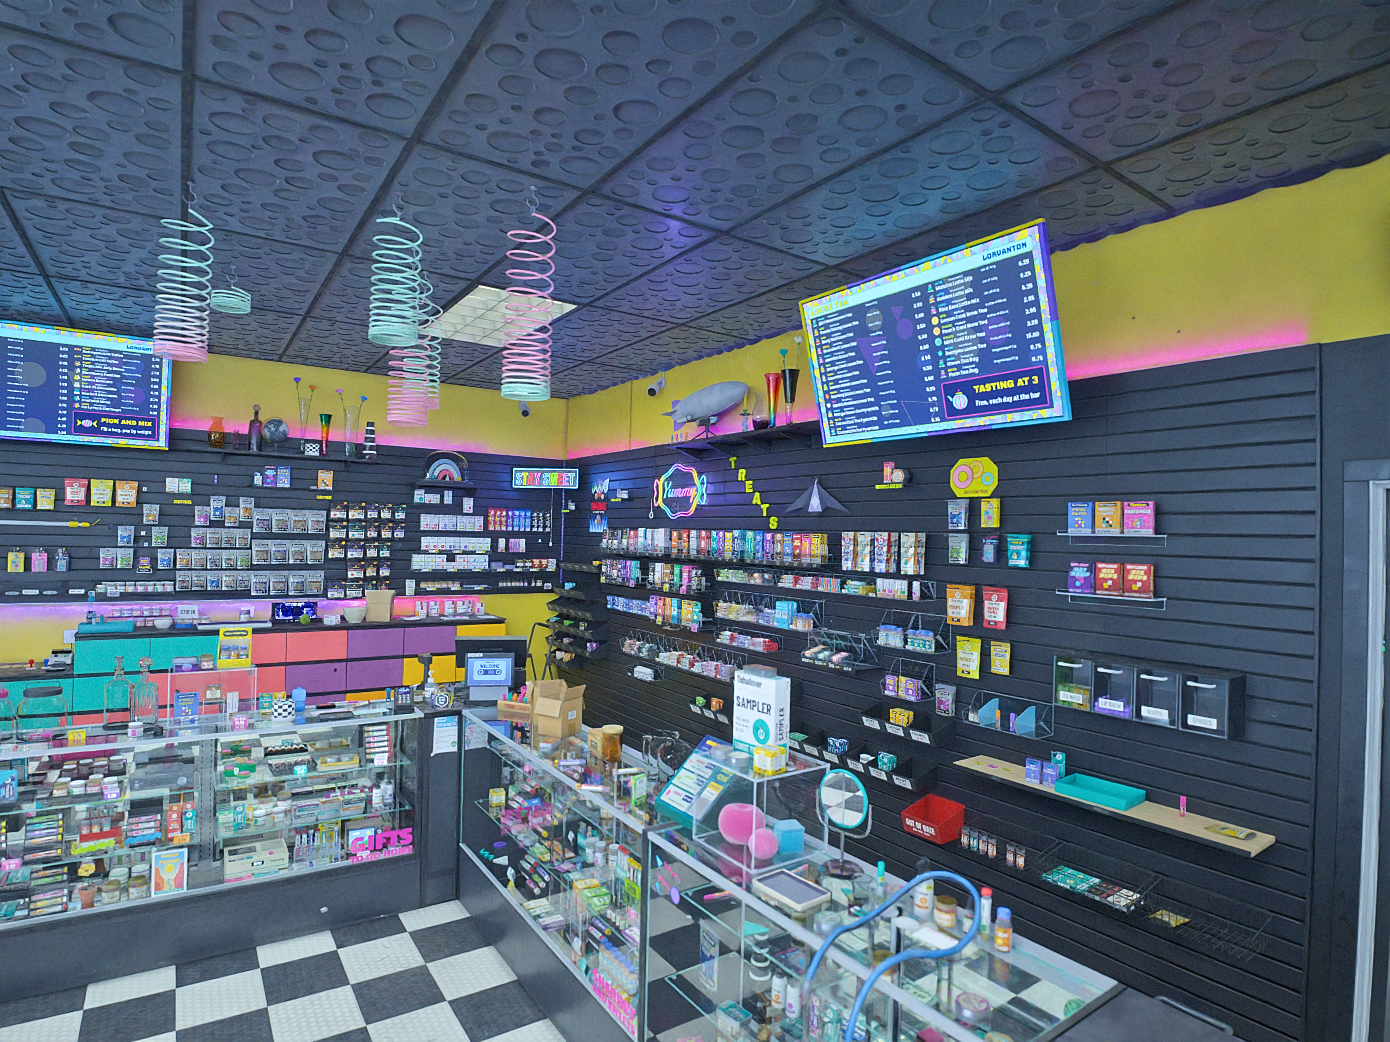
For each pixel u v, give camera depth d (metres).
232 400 5.383
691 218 2.892
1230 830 2.349
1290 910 2.297
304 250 3.310
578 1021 2.572
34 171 2.535
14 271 3.567
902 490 3.658
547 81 2.012
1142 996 1.435
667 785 2.447
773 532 4.444
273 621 5.259
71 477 4.838
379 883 3.464
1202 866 2.529
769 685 2.130
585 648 6.105
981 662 3.268
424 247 3.244
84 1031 2.553
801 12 1.715
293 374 5.614
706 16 1.738
